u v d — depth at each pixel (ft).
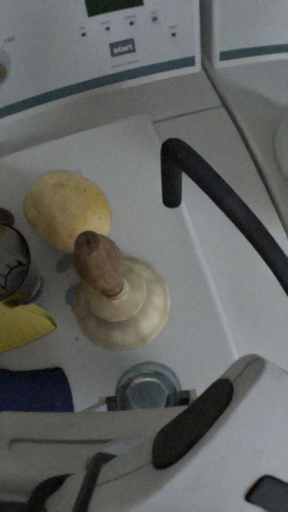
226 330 1.032
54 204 0.956
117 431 0.607
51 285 1.094
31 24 1.071
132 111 1.362
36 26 1.084
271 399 0.295
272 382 0.301
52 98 1.350
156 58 1.322
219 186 0.292
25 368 1.017
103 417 0.668
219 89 1.407
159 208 1.155
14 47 1.124
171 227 1.134
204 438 0.285
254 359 0.330
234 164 1.271
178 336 1.031
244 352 1.071
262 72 1.411
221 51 1.354
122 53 1.257
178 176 0.325
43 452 0.549
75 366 1.015
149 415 0.662
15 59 1.164
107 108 1.372
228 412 0.291
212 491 0.268
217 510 0.264
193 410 0.346
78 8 1.071
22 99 1.312
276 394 0.297
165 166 0.311
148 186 1.181
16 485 0.471
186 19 1.202
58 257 1.120
